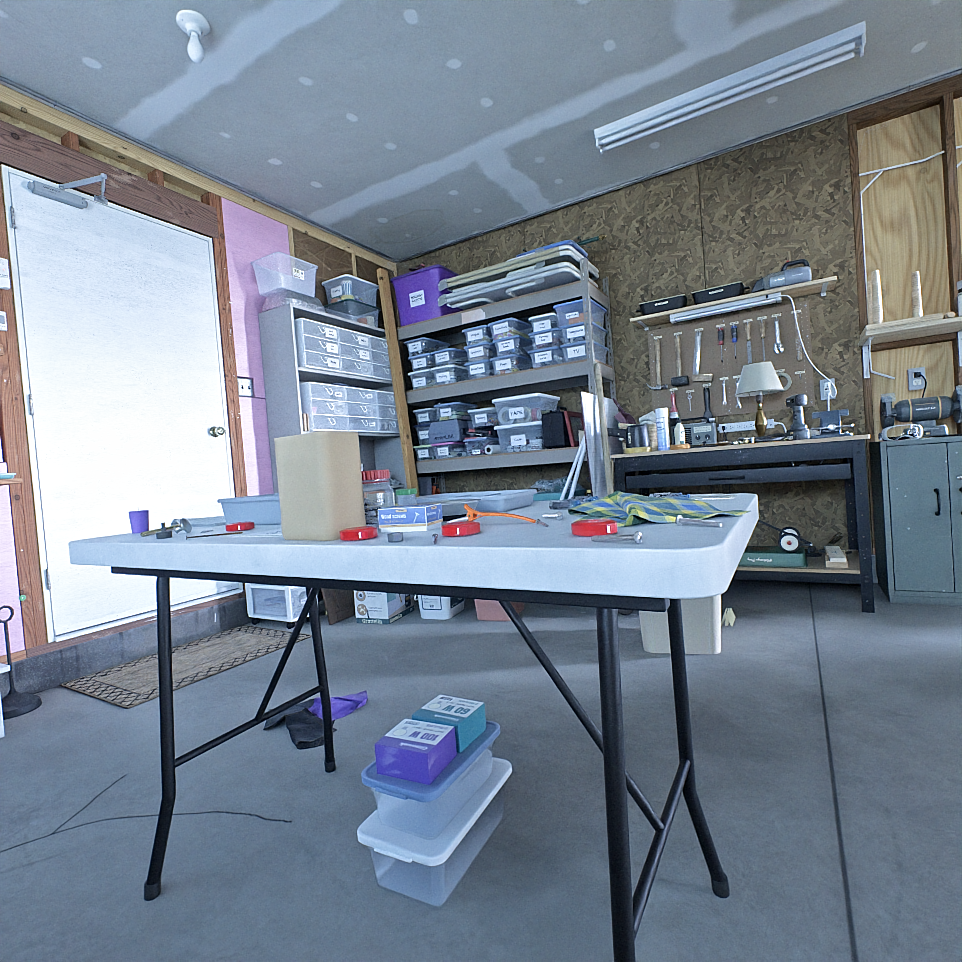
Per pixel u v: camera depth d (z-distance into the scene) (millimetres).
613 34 2287
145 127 2643
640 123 2845
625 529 618
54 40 2103
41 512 2343
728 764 1391
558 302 3665
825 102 2857
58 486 2402
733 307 3120
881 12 2280
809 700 1702
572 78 2532
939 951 846
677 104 2724
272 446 3363
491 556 563
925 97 2785
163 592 1093
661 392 3525
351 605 3177
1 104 2317
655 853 743
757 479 2692
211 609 2993
